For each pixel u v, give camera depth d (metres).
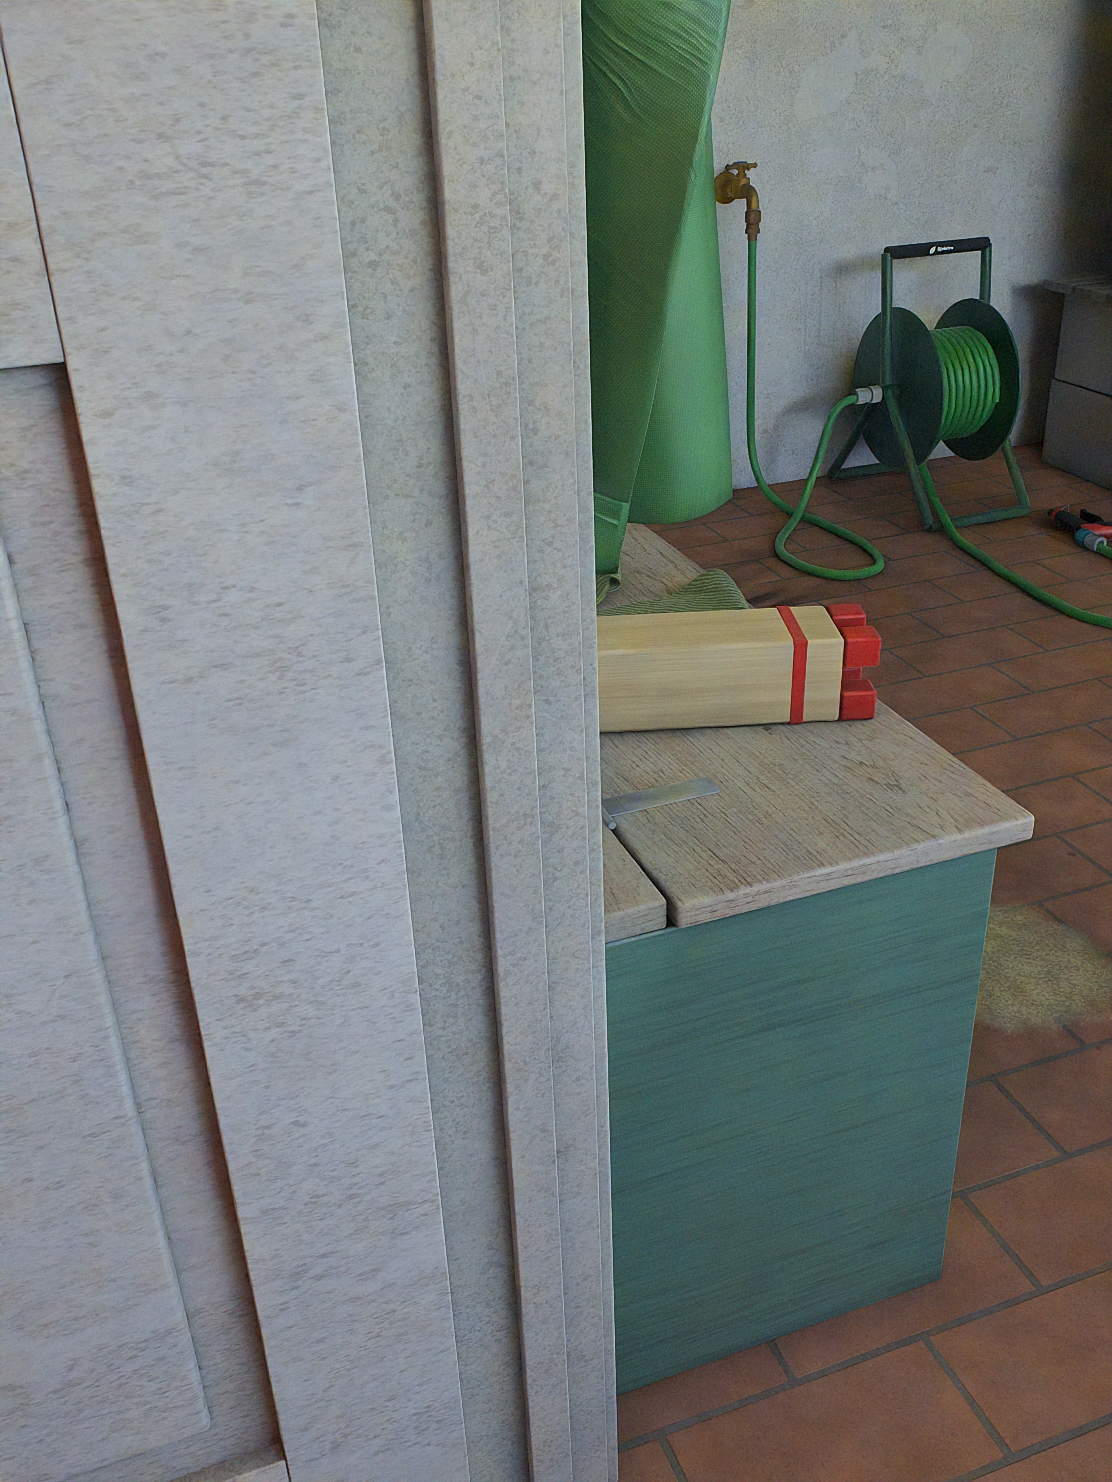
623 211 0.616
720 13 0.586
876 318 2.827
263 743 0.594
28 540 0.536
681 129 0.595
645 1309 1.035
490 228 0.568
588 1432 0.953
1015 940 1.564
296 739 0.598
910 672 2.190
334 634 0.584
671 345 0.757
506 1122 0.791
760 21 2.622
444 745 0.678
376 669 0.598
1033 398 3.216
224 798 0.598
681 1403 1.062
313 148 0.500
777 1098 0.986
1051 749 1.953
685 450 0.784
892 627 2.348
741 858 0.910
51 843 0.585
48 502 0.532
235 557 0.554
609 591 1.328
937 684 2.149
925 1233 1.119
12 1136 0.641
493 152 0.555
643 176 0.606
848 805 0.965
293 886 0.630
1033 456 3.177
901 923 0.954
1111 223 3.087
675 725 1.067
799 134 2.744
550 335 0.608
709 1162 0.990
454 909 0.723
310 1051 0.673
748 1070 0.963
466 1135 0.794
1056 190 3.002
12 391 0.511
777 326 2.906
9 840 0.578
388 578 0.630
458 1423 0.831
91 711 0.574
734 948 0.909
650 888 0.883
